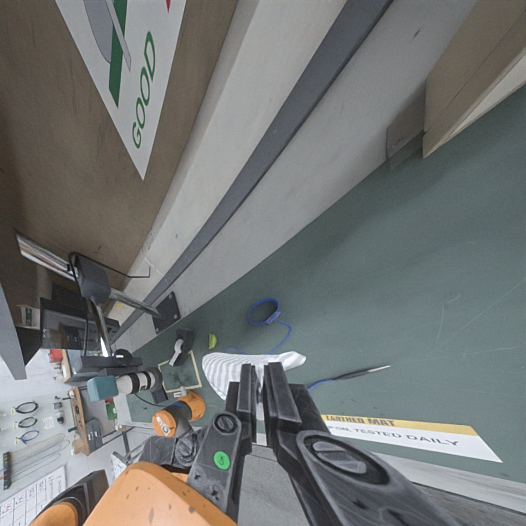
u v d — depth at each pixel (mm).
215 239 378
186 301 462
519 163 205
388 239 233
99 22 234
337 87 267
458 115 207
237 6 252
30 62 243
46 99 256
